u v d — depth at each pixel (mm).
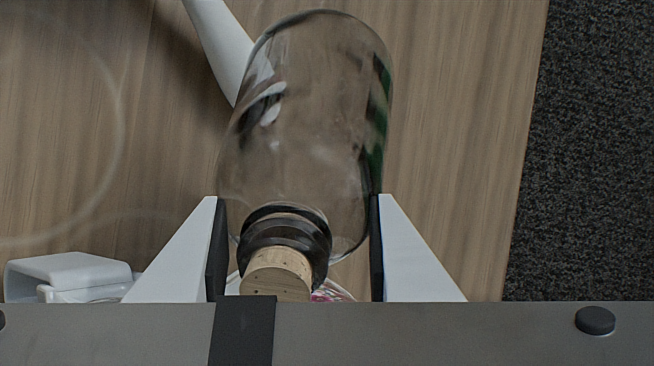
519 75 428
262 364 181
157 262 244
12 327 196
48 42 362
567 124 1349
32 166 362
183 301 229
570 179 1356
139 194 376
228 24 359
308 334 189
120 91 372
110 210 373
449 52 416
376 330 188
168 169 379
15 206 361
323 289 373
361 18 402
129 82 372
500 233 429
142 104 375
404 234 248
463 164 421
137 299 231
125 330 193
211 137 384
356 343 186
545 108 1336
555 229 1352
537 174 1338
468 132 421
